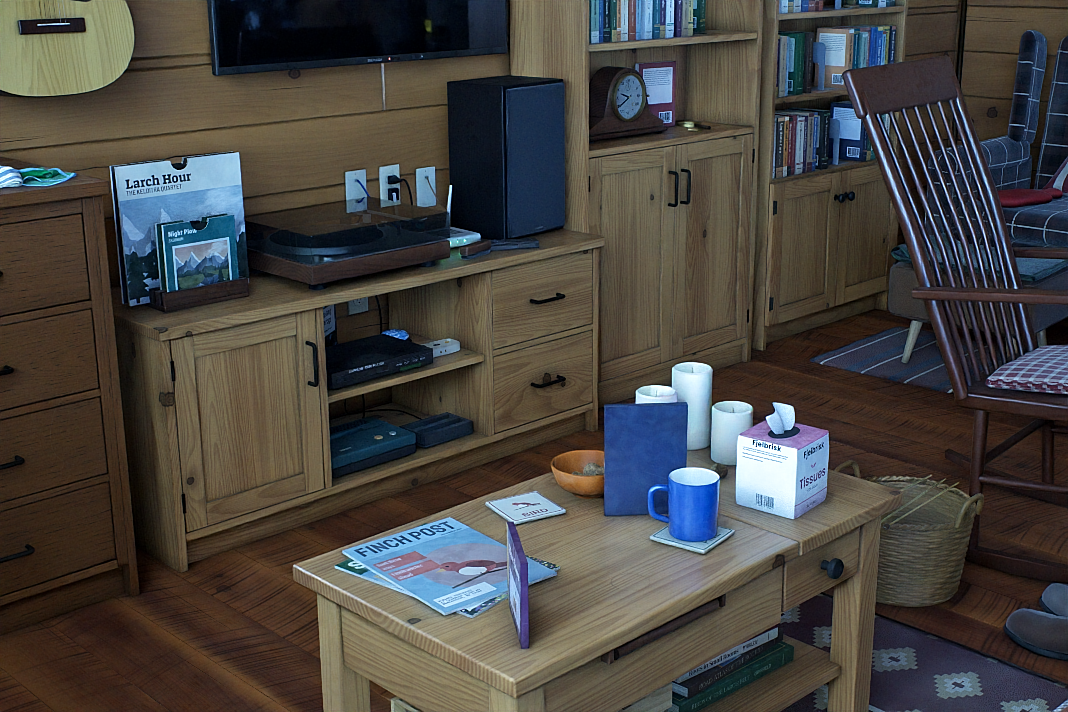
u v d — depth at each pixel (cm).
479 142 384.3
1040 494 356.6
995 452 324.3
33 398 282.4
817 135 494.4
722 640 216.6
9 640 288.9
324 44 361.7
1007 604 301.3
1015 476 362.1
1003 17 575.8
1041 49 548.5
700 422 259.9
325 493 344.5
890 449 394.0
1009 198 501.2
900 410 426.8
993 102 586.3
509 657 185.6
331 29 362.3
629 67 451.0
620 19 407.3
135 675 274.6
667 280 439.3
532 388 388.6
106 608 302.6
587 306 397.9
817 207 494.5
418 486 369.7
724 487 243.2
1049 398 304.8
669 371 451.6
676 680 233.2
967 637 287.1
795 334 510.8
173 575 318.3
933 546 294.6
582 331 398.5
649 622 197.4
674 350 448.6
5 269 273.2
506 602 201.2
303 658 280.7
